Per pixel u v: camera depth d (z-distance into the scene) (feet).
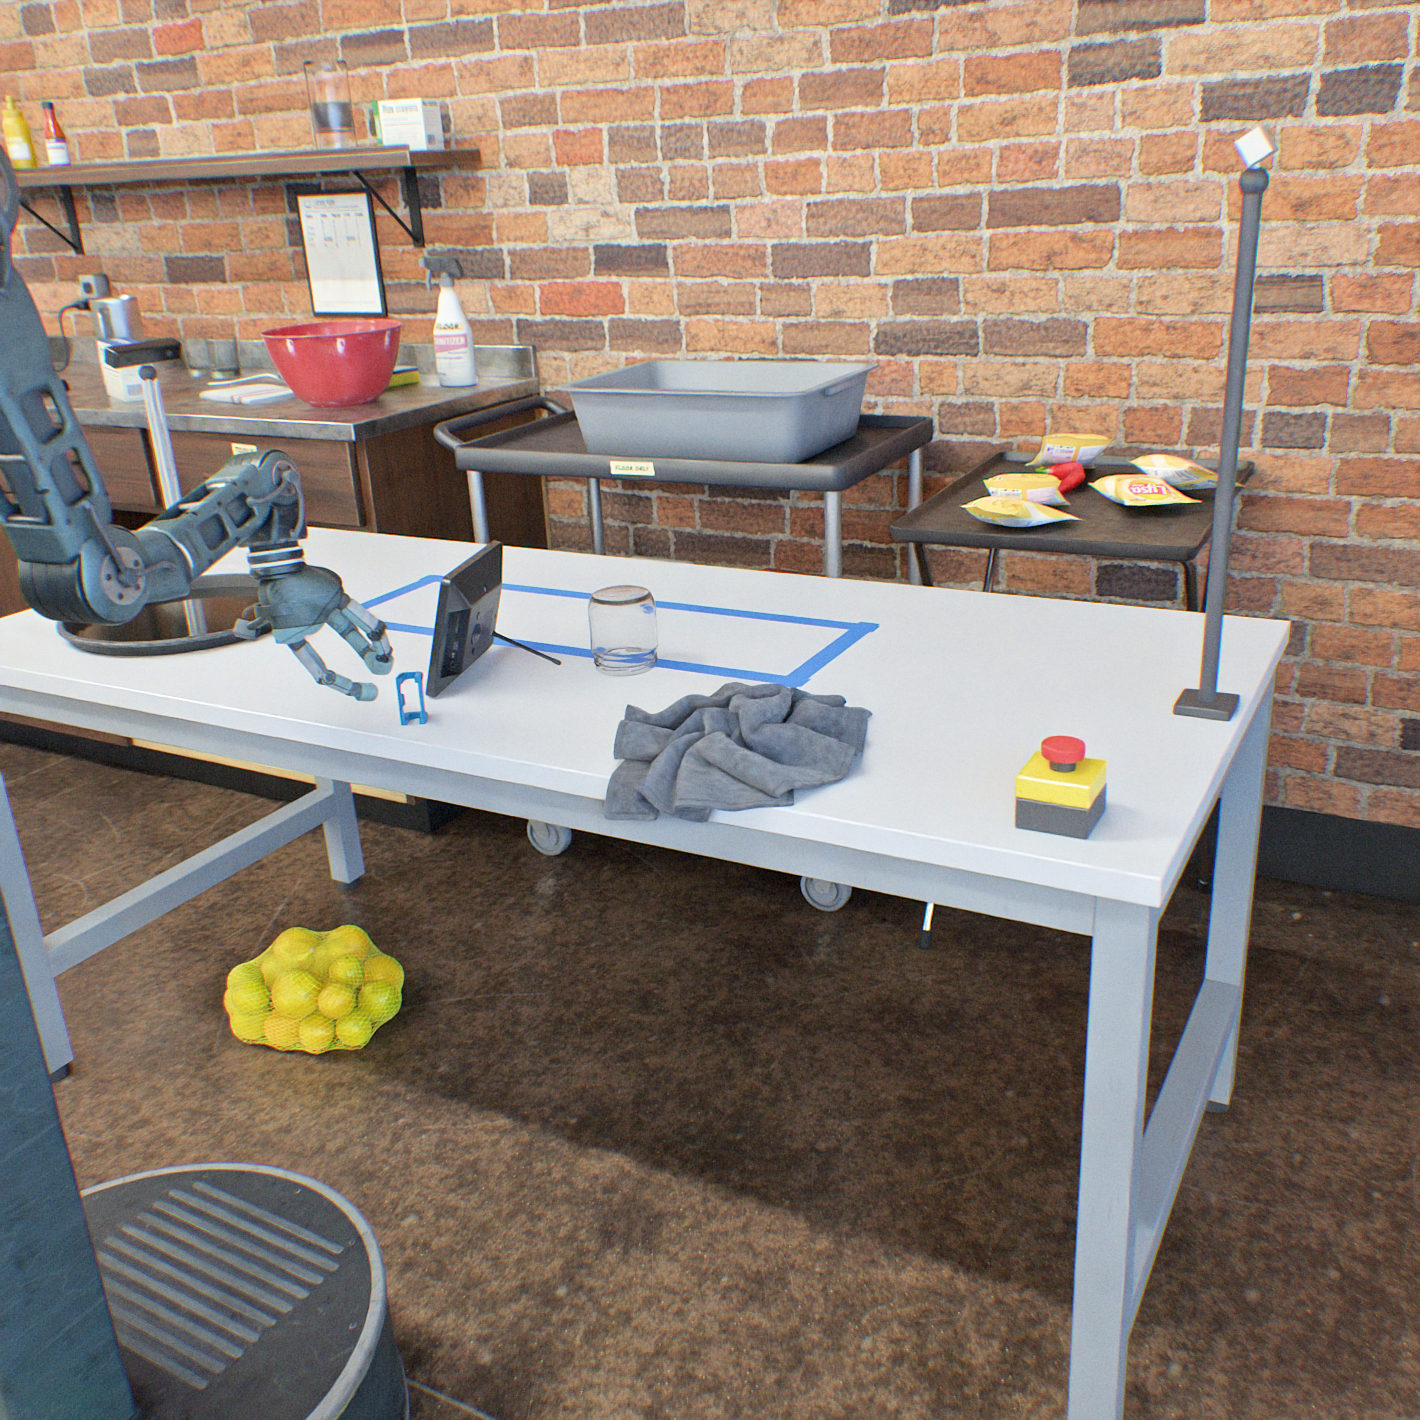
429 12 9.785
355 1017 7.612
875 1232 6.161
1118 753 4.805
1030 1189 6.367
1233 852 6.300
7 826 7.065
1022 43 7.982
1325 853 8.702
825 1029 7.612
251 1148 6.926
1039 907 4.231
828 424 8.260
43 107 11.261
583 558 7.614
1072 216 8.164
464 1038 7.709
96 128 11.698
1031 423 8.694
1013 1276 5.884
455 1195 6.525
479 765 5.119
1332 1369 5.376
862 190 8.715
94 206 12.020
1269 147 4.366
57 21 11.502
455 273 9.820
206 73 10.933
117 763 11.731
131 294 12.167
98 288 12.160
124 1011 8.152
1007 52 8.037
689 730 4.891
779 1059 7.379
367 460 8.953
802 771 4.702
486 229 10.164
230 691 5.872
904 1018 7.671
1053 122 8.043
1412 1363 5.388
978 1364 5.471
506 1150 6.806
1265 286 7.796
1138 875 4.004
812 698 5.174
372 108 10.290
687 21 8.898
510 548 7.902
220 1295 4.897
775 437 7.930
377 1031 7.818
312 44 10.356
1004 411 8.751
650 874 9.390
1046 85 7.995
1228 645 5.771
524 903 9.105
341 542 8.236
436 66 9.905
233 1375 4.572
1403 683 8.155
